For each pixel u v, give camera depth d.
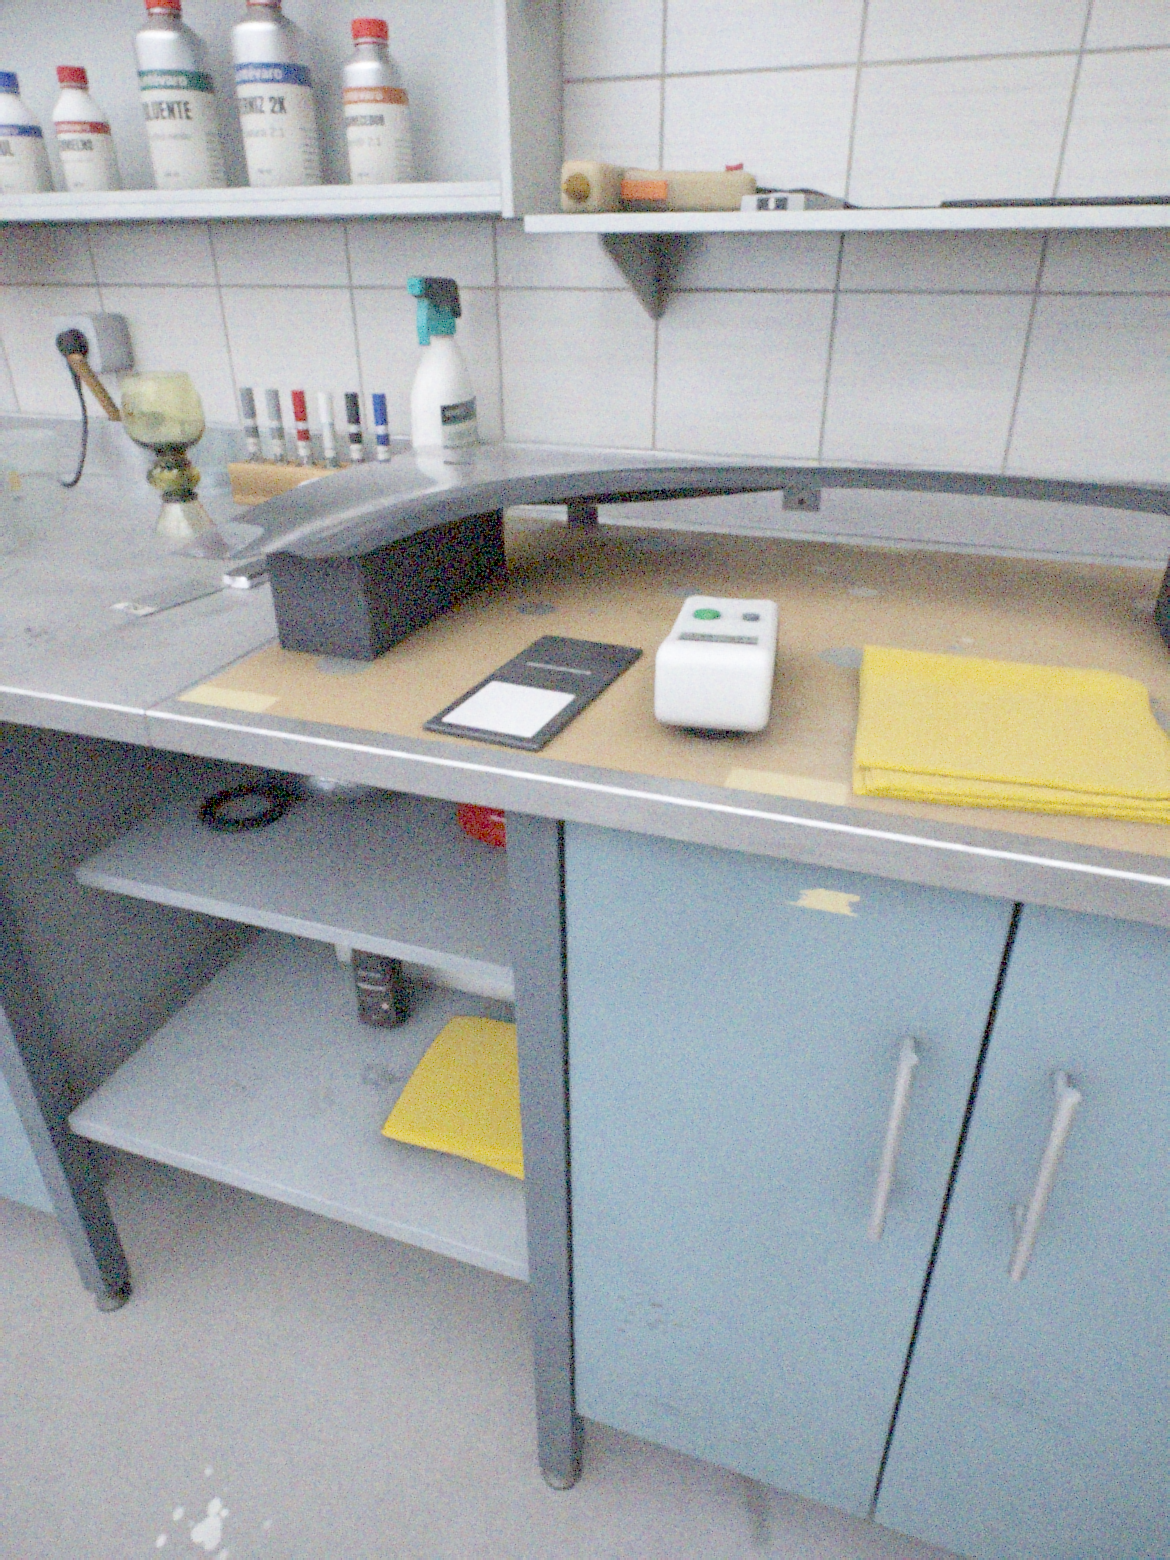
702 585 0.979
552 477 0.823
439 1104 1.105
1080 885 0.542
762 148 1.037
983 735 0.652
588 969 0.737
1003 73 0.944
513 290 1.187
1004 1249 0.724
